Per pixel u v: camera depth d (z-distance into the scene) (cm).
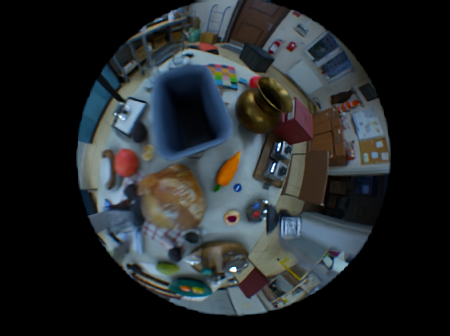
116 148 15.6
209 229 24.3
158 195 13.5
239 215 26.5
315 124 146.2
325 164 43.0
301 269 110.2
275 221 7.7
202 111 24.7
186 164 24.6
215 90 14.8
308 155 57.6
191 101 24.3
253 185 30.3
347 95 70.9
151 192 13.5
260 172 30.0
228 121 14.9
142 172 19.6
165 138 12.7
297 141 31.5
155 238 17.1
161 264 12.7
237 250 23.6
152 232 17.3
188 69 13.7
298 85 174.6
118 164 11.6
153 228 17.9
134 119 17.6
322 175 43.0
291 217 5.9
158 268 10.1
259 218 28.8
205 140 26.5
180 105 23.5
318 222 90.8
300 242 103.6
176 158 11.7
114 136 15.1
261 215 29.6
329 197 195.8
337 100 102.4
